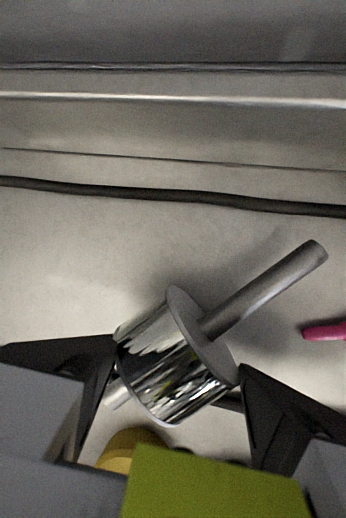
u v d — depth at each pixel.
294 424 0.075
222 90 0.087
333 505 0.055
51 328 0.169
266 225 0.143
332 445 0.065
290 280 0.111
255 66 0.113
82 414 0.073
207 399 0.105
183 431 0.156
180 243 0.152
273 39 0.097
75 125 0.120
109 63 0.125
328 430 0.076
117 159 0.157
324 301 0.139
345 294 0.137
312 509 0.063
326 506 0.056
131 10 0.093
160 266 0.155
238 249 0.146
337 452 0.064
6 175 0.172
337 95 0.081
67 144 0.147
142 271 0.157
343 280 0.137
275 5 0.084
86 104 0.100
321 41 0.095
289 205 0.134
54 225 0.166
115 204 0.159
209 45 0.104
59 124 0.121
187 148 0.130
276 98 0.084
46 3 0.094
